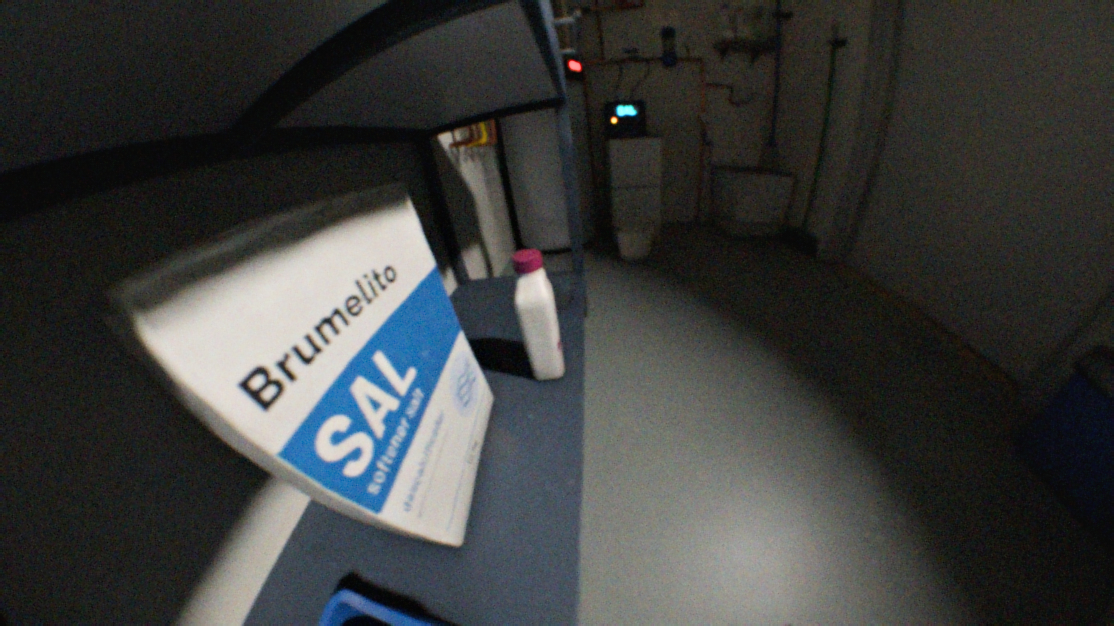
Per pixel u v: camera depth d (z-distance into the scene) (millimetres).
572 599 182
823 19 599
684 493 395
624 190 1364
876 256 784
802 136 1036
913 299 606
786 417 464
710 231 1600
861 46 497
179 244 140
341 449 128
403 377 209
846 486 295
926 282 543
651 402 594
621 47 1202
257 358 86
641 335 814
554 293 750
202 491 128
